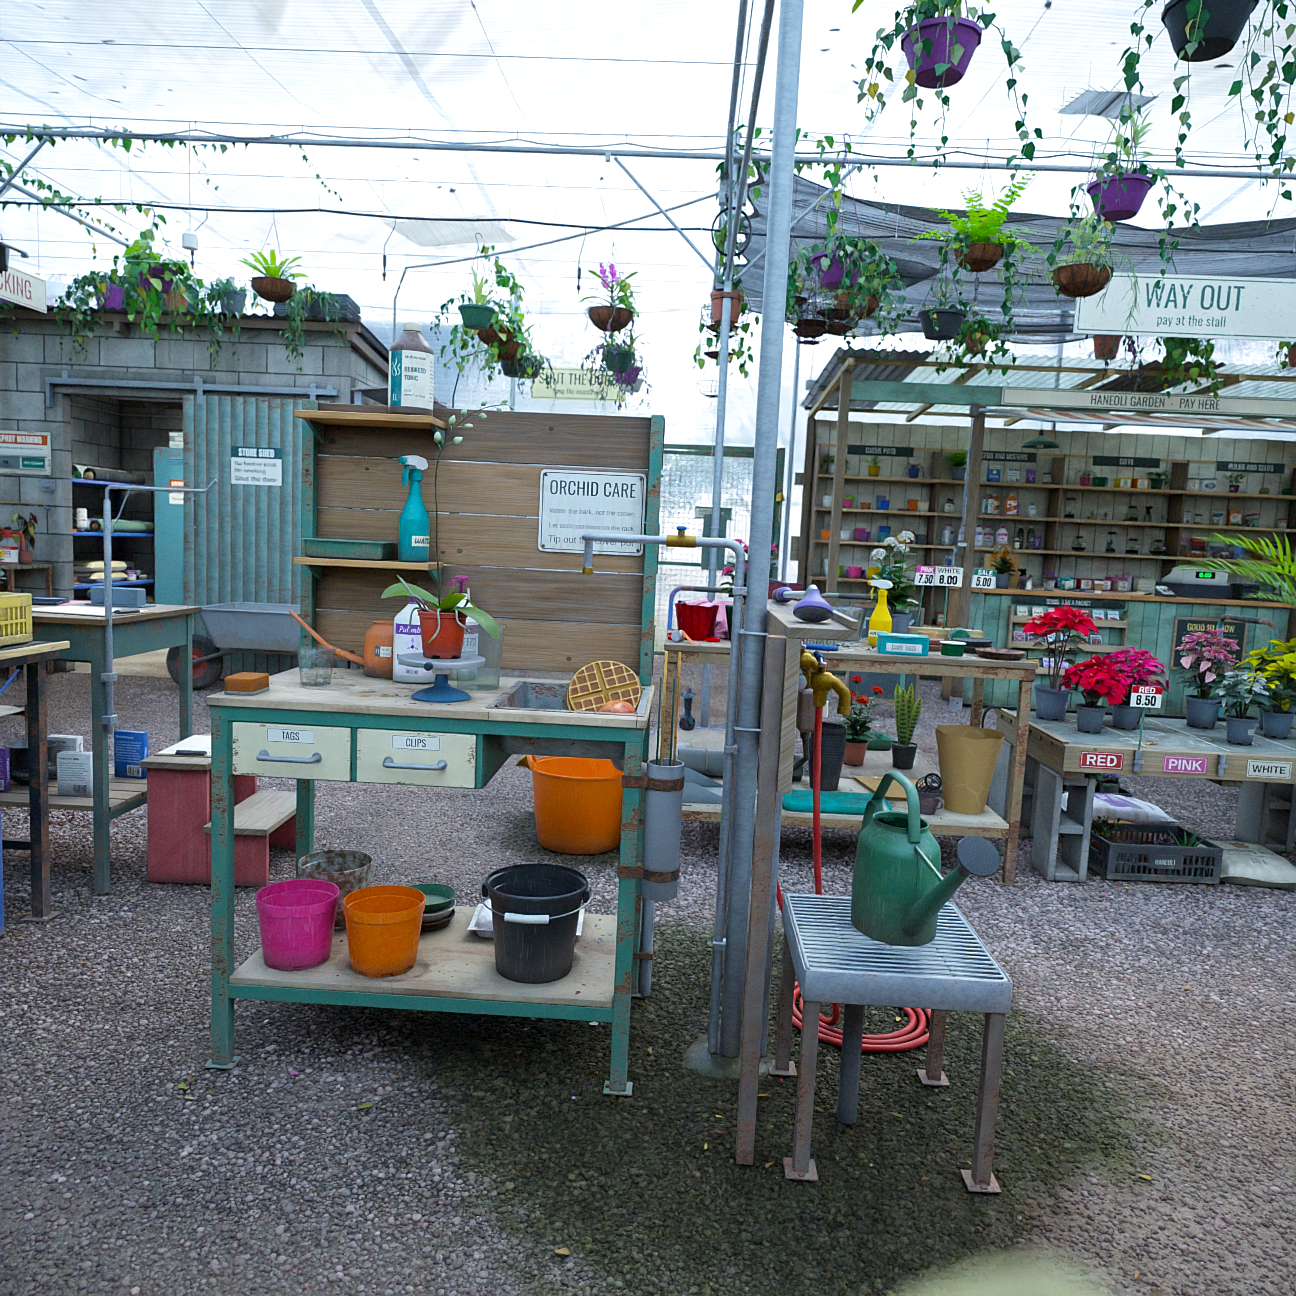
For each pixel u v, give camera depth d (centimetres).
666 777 198.9
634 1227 169.0
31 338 700.9
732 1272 159.7
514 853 363.9
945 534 922.9
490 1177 180.3
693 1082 214.9
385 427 244.3
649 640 244.4
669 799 199.5
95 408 911.3
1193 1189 186.6
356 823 390.8
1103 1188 185.6
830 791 375.4
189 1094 201.8
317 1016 236.0
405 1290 152.6
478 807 422.5
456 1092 206.1
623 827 202.4
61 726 542.8
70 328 699.1
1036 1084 220.2
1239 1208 181.7
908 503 932.3
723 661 348.6
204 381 696.8
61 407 705.4
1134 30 290.5
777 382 208.7
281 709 202.4
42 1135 186.3
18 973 250.8
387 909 226.2
